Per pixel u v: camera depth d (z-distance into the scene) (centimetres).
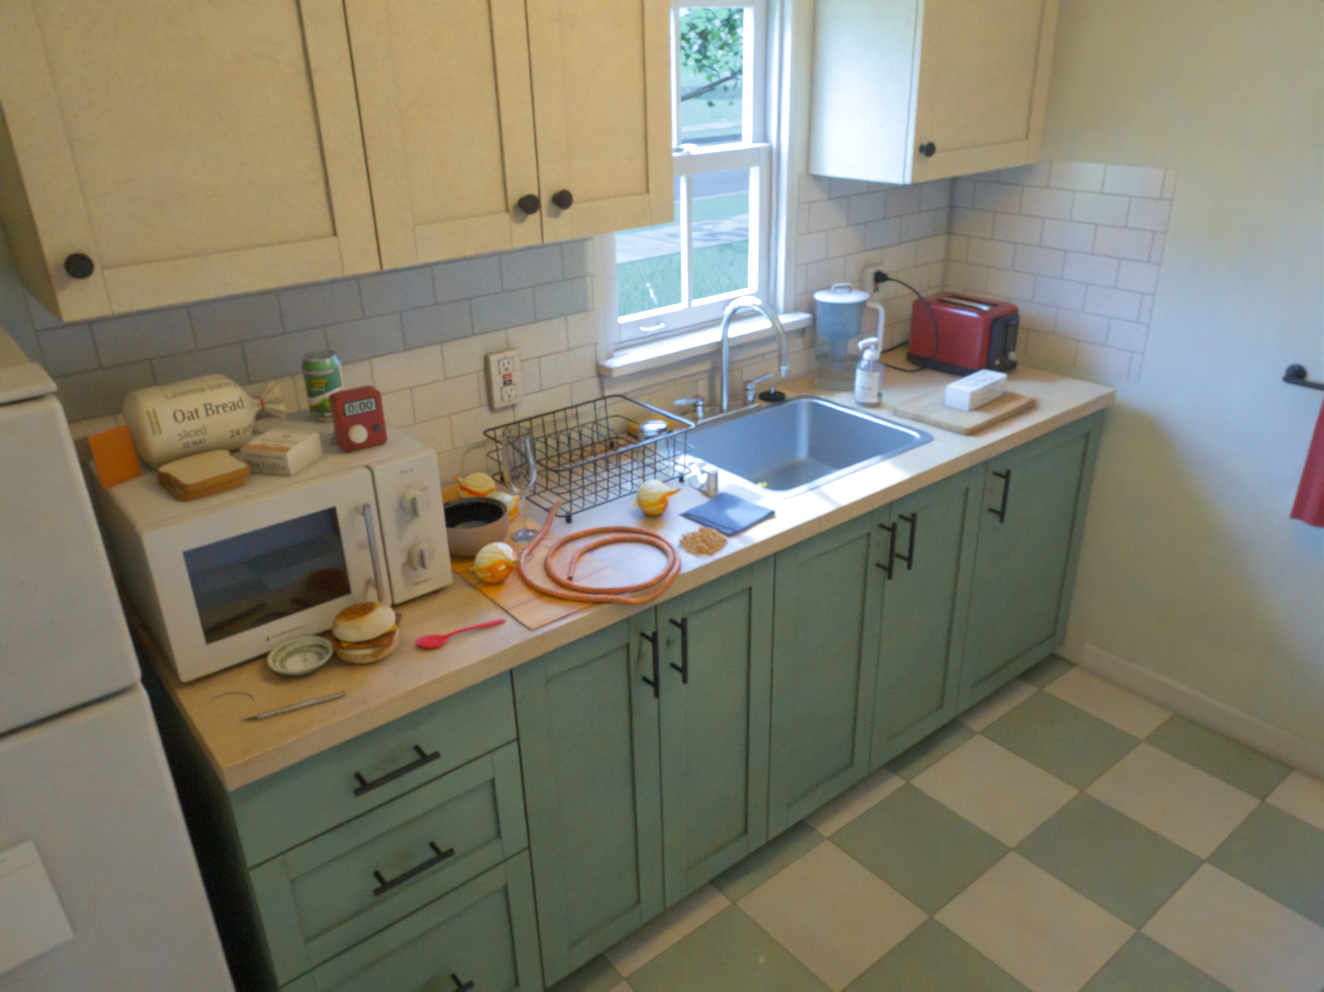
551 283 213.0
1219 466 252.1
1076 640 300.3
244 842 138.7
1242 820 241.7
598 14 165.5
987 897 222.3
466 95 155.6
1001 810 246.9
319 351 173.0
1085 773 258.3
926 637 242.4
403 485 158.8
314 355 171.6
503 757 164.8
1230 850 233.0
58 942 121.2
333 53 140.5
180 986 134.8
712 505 198.8
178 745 163.3
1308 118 215.9
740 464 249.5
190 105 132.0
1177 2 229.6
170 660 148.4
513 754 166.1
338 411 156.4
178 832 127.4
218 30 131.3
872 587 218.8
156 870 127.1
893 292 287.2
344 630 149.7
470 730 158.4
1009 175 274.2
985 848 235.6
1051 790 252.9
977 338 260.9
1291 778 254.6
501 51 156.0
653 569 176.8
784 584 198.3
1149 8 234.6
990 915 217.8
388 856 157.0
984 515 239.8
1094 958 207.0
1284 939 210.1
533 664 162.5
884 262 280.4
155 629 151.9
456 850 165.9
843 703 227.9
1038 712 281.8
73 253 126.1
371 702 143.1
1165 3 231.6
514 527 192.8
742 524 190.4
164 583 139.7
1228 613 261.1
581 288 218.2
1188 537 263.7
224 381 157.6
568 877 186.2
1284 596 248.6
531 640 157.7
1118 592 284.6
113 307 133.1
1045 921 215.9
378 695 144.6
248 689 146.8
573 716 173.4
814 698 219.7
